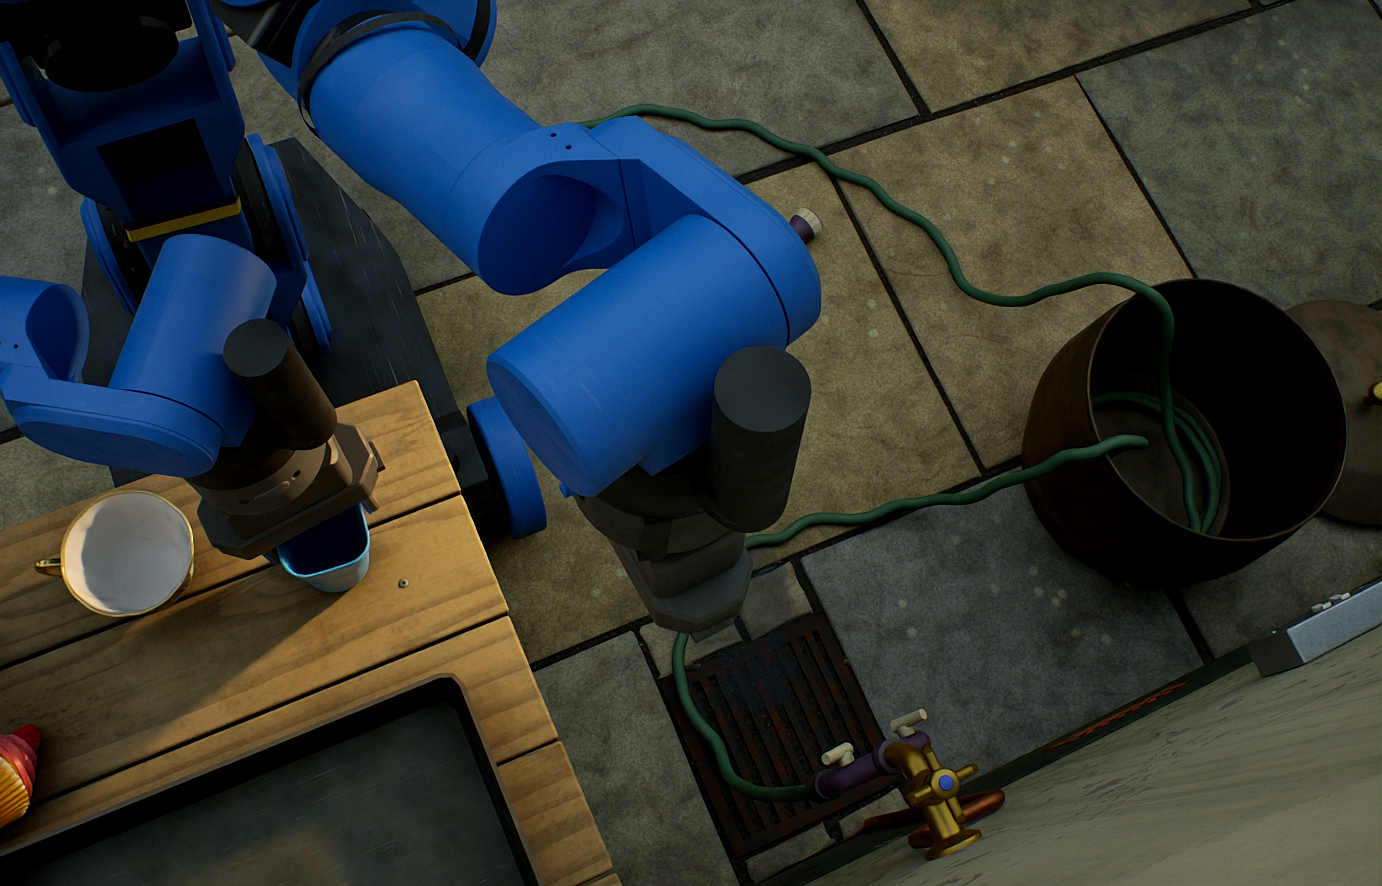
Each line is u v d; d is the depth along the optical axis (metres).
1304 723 0.931
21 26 0.913
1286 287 2.231
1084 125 2.289
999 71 2.304
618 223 0.553
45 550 0.995
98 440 0.686
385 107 0.556
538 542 1.925
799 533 1.979
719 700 1.887
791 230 0.499
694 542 0.593
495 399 1.815
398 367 1.806
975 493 1.905
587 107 2.177
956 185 2.214
